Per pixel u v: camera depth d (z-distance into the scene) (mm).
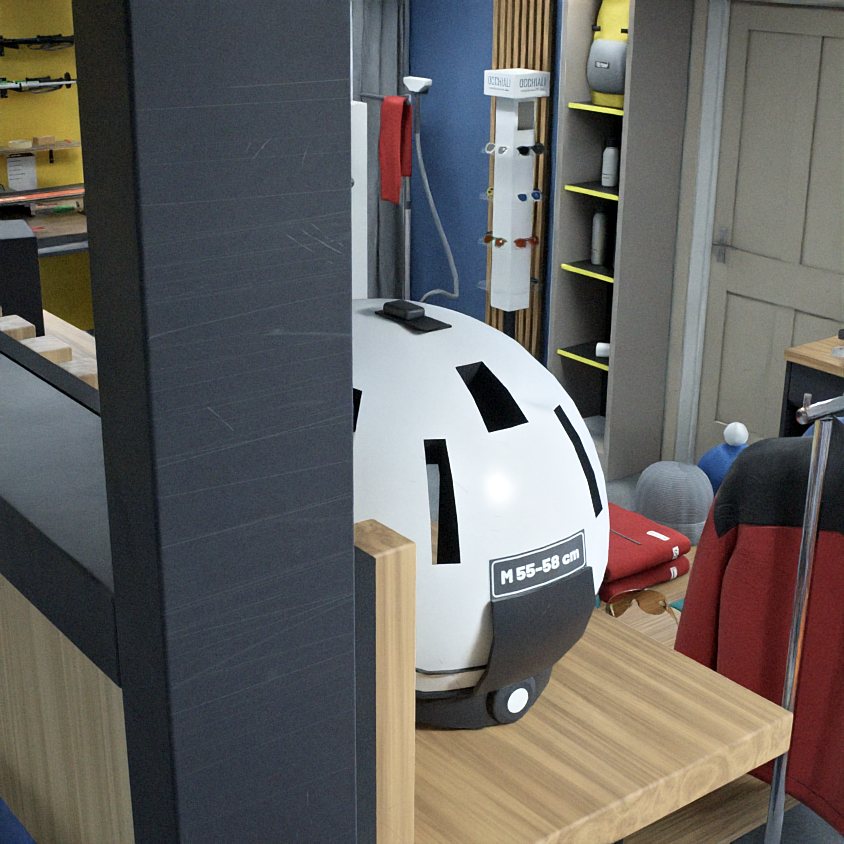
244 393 457
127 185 416
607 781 689
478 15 6437
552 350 5985
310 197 452
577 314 6009
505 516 676
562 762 705
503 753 712
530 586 687
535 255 6392
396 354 705
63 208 6686
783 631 2430
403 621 549
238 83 423
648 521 3281
